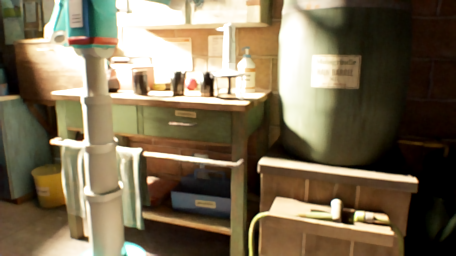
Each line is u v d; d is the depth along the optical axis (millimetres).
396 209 1217
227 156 2079
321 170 1271
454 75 1575
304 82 1284
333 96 1228
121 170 1593
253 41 1888
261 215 1206
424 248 1646
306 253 1372
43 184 2260
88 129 1315
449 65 1574
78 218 1911
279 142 1661
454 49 1555
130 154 1559
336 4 1175
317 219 1148
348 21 1168
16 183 2310
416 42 1607
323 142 1293
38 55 2131
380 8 1155
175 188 1822
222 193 1815
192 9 1693
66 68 2067
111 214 1380
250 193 2000
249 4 1586
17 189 2320
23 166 2359
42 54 2117
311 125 1302
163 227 2074
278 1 1801
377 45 1169
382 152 1301
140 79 1612
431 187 1448
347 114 1227
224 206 1683
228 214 1688
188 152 2172
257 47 1887
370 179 1209
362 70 1184
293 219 1142
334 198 1289
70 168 1703
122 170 1587
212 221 1669
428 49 1594
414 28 1599
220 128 1465
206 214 1726
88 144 1329
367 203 1250
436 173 1462
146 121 1594
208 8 1670
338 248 1320
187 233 2007
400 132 1710
